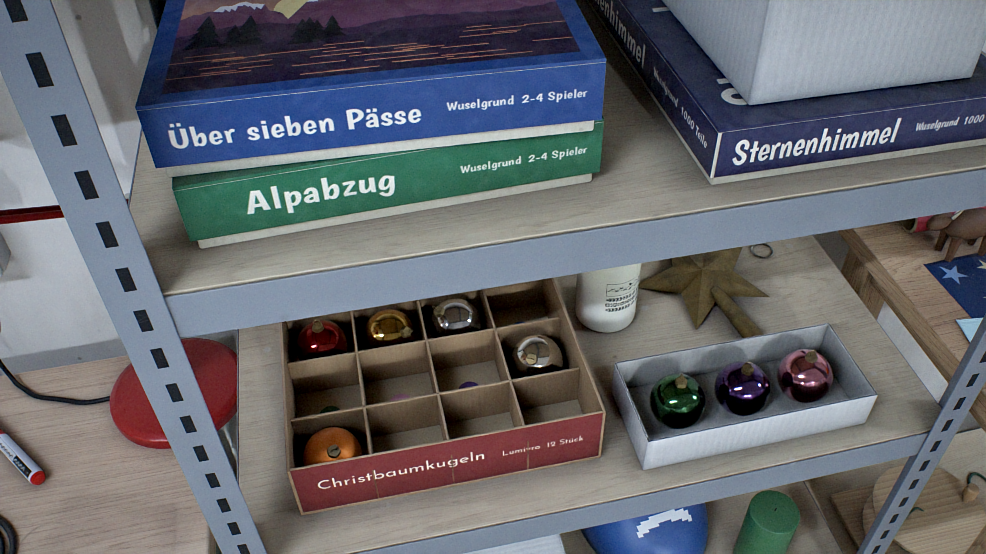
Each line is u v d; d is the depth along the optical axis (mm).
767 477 898
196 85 533
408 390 966
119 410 1031
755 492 1285
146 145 691
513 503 861
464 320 974
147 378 603
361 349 1013
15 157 954
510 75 546
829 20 584
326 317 1001
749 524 1131
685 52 680
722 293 1050
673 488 872
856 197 640
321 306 597
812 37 591
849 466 923
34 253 1045
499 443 843
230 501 720
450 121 561
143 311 561
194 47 571
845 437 911
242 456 908
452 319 972
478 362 994
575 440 868
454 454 839
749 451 901
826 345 977
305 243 597
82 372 1101
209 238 585
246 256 588
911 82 638
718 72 657
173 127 530
